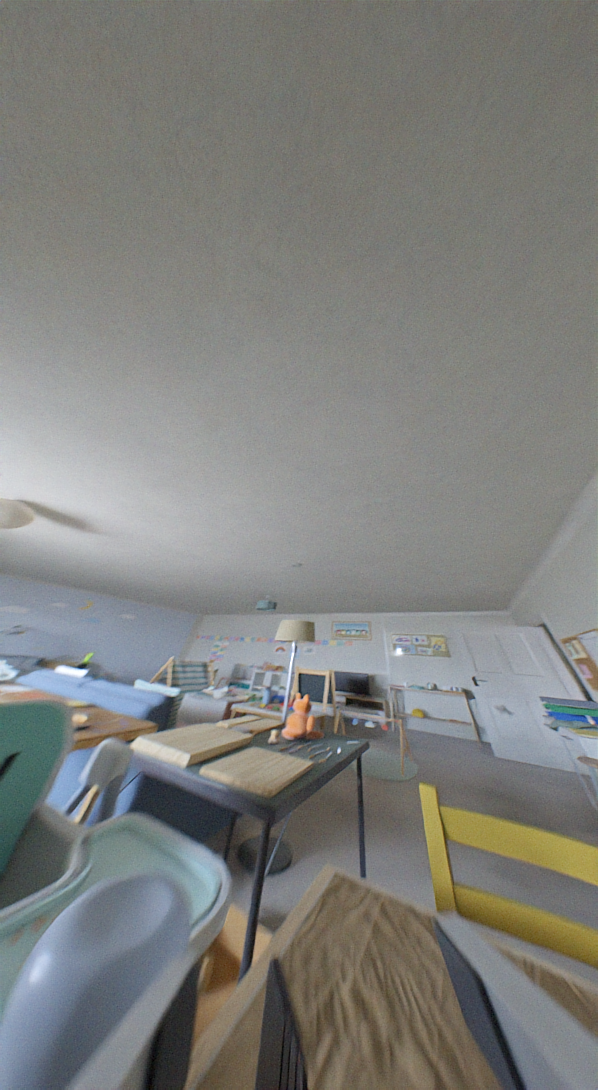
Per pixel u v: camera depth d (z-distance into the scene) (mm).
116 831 448
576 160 494
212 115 477
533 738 2647
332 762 868
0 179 561
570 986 276
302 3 391
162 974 67
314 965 278
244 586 3827
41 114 488
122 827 457
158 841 426
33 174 552
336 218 579
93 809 972
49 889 325
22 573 4038
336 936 308
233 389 972
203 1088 195
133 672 5273
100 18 409
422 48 413
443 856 444
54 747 561
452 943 68
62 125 497
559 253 604
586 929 363
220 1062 207
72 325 811
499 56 415
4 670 2141
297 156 510
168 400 1034
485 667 3238
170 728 1307
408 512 1670
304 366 877
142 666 5453
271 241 617
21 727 538
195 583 3864
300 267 655
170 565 3106
